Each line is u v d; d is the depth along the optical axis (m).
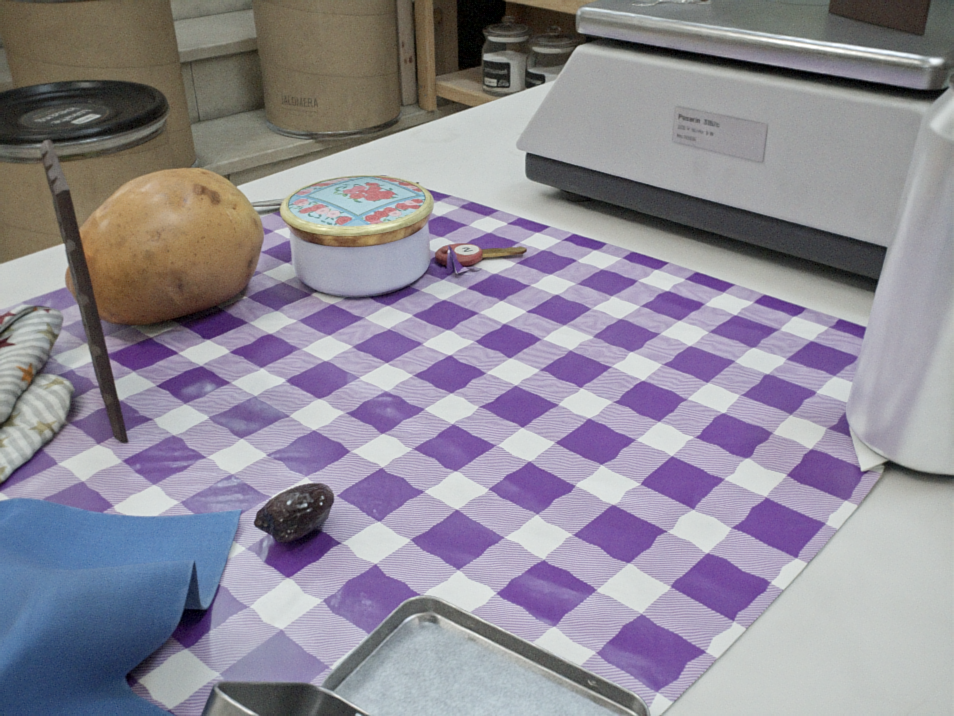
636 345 0.526
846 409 0.448
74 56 1.893
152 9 1.947
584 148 0.656
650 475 0.428
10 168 1.637
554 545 0.391
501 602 0.364
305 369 0.510
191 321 0.557
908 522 0.401
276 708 0.303
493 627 0.344
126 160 1.687
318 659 0.342
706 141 0.593
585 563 0.381
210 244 0.530
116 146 1.665
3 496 0.423
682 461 0.437
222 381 0.501
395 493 0.420
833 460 0.435
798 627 0.353
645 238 0.648
